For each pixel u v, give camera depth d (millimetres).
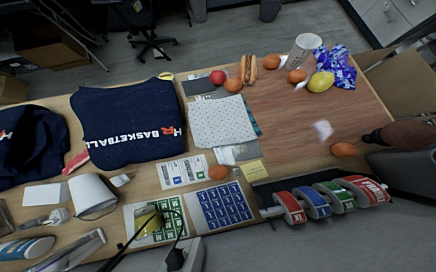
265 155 420
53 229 383
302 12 1682
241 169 414
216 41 1599
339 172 402
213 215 386
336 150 388
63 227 384
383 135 343
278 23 1649
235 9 1700
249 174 411
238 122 429
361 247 246
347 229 298
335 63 459
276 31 1624
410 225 272
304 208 319
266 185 398
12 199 401
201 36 1616
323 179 401
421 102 653
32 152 399
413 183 319
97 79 1502
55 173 407
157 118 380
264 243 309
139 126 378
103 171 416
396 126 323
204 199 396
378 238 258
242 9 1700
